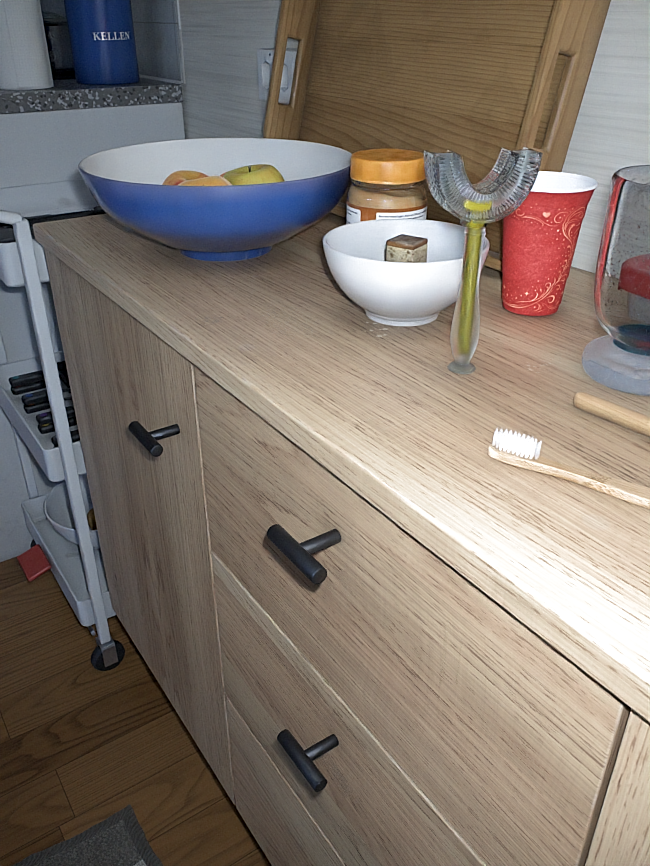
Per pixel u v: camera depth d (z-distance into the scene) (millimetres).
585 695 341
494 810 433
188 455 705
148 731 1223
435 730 464
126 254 812
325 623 555
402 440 462
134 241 857
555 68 700
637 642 315
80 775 1152
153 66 1478
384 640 486
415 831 527
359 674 531
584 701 343
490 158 770
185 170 812
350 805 615
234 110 1281
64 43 1527
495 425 479
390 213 694
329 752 620
